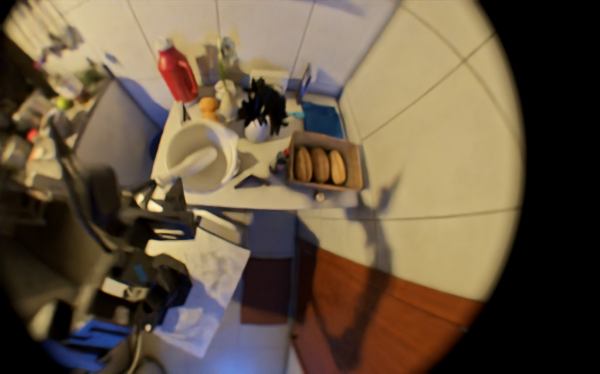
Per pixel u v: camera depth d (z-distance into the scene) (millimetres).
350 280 423
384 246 320
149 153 861
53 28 232
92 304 61
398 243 275
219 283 395
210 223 1108
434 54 172
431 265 167
